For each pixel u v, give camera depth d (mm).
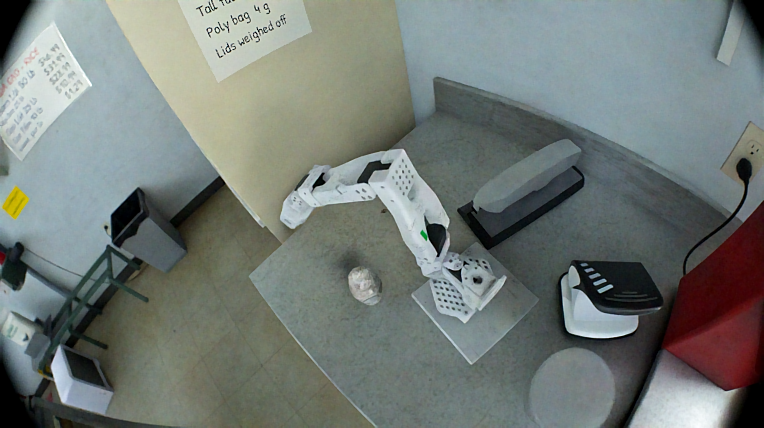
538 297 414
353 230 565
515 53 490
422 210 322
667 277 364
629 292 291
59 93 910
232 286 1574
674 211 397
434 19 560
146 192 1690
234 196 2067
